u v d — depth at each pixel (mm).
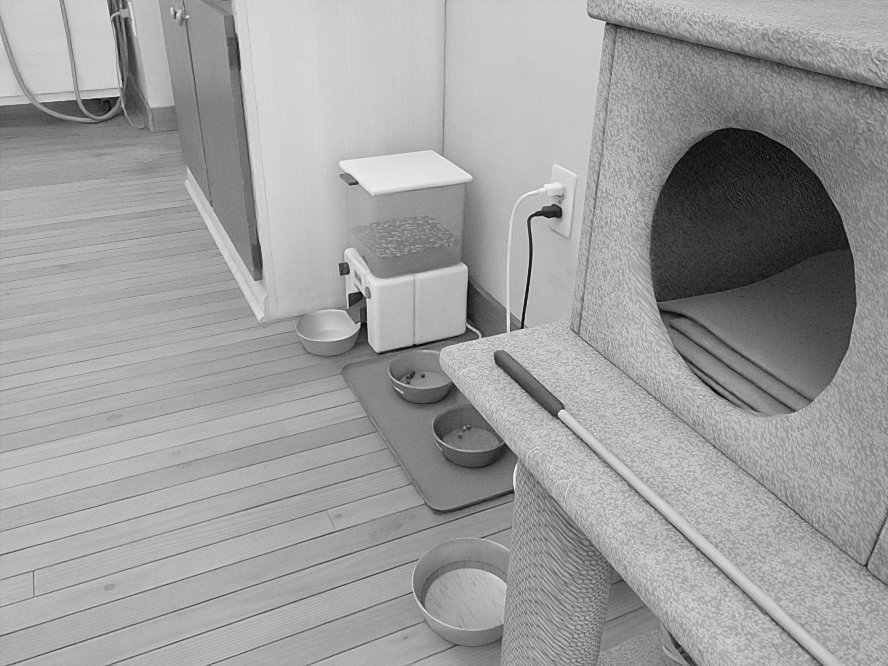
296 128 1520
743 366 529
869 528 399
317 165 1575
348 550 1111
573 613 626
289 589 1047
